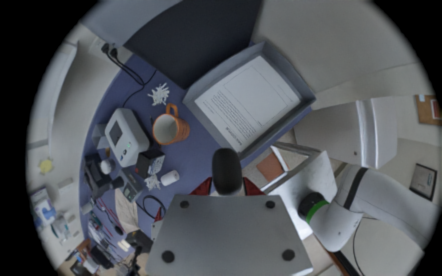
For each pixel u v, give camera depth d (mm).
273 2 97
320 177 442
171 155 379
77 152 221
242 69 321
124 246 504
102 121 286
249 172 1345
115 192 389
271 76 328
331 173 441
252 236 51
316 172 436
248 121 360
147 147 329
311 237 1670
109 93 231
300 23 120
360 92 140
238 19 146
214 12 102
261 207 70
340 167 1352
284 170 1242
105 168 315
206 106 345
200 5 73
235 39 226
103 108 249
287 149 768
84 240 431
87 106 174
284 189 445
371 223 514
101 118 270
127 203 416
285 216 62
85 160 260
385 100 267
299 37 162
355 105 384
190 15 87
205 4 74
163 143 277
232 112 352
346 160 585
